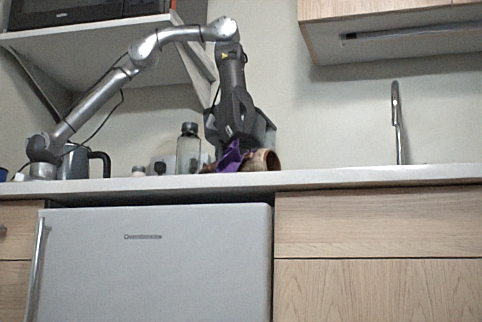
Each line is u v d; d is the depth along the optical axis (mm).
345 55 1977
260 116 1786
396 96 1676
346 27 1810
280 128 2036
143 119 2189
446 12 1711
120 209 1439
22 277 1504
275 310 1314
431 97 1925
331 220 1335
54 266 1443
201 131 2113
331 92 2021
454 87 1914
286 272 1330
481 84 1893
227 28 1654
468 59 1926
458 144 1862
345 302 1279
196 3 2095
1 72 1987
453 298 1224
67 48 1959
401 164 1809
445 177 1254
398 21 1766
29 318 1376
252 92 2101
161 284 1358
